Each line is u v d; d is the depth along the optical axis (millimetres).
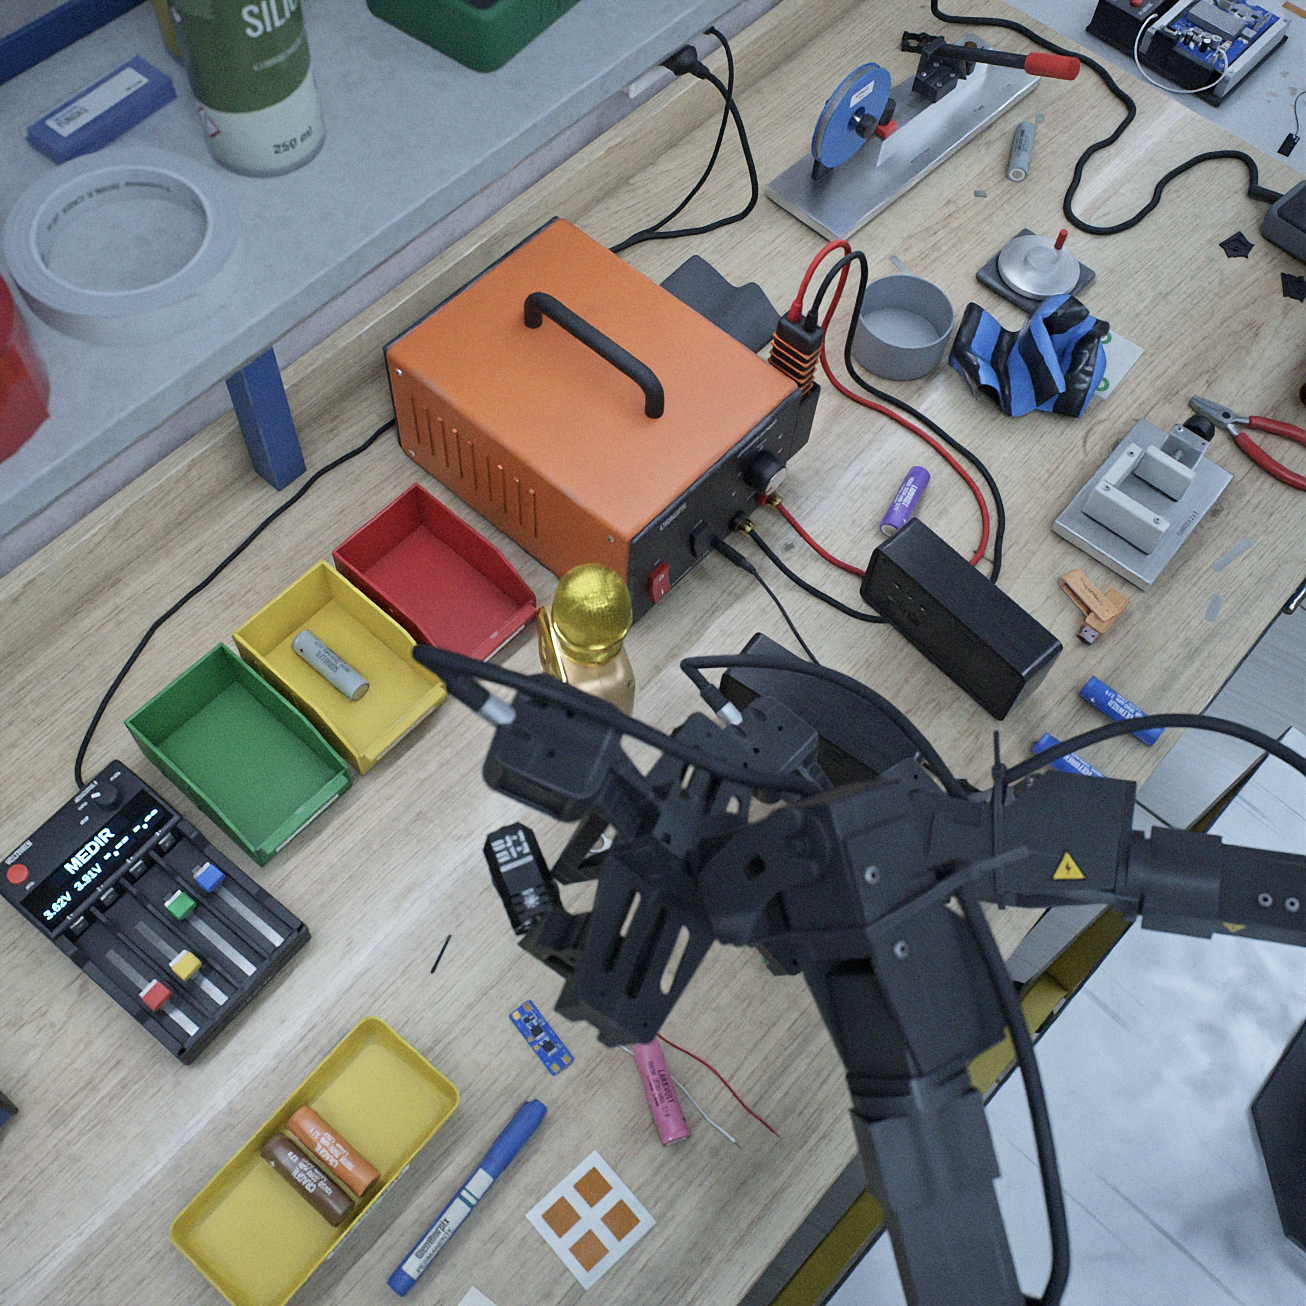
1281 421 1236
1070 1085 1021
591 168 1266
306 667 1067
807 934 544
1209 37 1497
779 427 1066
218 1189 887
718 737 667
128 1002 922
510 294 1081
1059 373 1180
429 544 1124
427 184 700
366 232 683
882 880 534
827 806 530
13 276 634
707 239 1301
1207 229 1342
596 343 1018
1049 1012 1678
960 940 556
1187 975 1064
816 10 1405
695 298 1236
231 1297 848
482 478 1081
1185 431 1166
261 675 1033
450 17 718
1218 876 698
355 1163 885
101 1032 935
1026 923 1006
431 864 1003
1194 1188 991
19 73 720
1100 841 714
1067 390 1216
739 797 665
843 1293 947
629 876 612
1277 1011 1055
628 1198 903
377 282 1192
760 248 1299
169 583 1099
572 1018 598
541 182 1241
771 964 834
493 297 1078
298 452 1129
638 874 613
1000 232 1325
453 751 1045
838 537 1153
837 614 1118
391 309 1165
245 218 683
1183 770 2070
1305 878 695
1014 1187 985
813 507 1166
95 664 1063
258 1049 936
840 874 530
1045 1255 965
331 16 755
